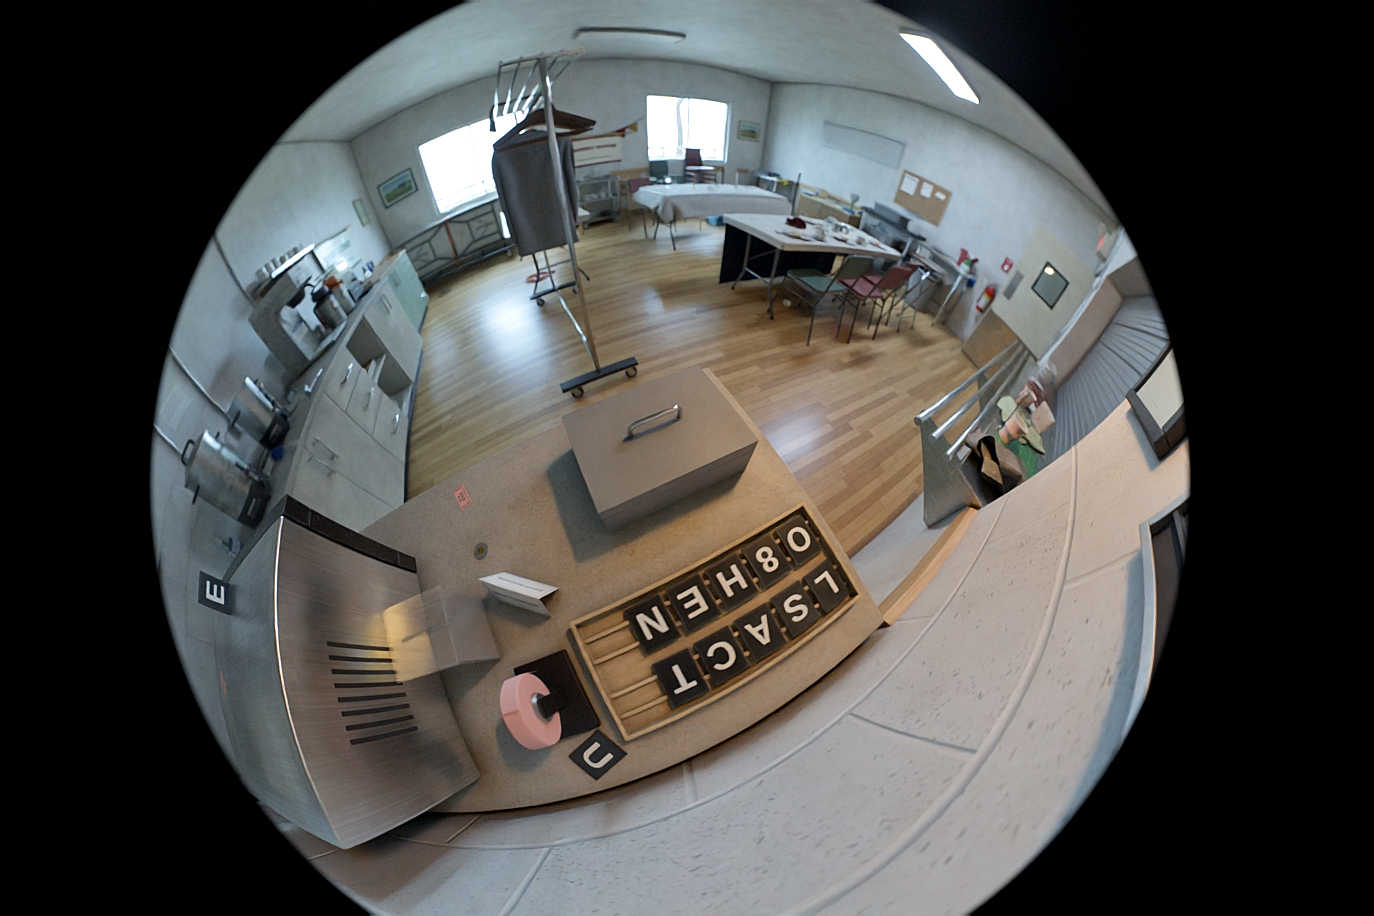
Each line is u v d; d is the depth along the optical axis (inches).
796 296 95.66
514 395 69.93
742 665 13.45
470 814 8.88
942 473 24.47
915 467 61.01
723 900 2.46
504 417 66.57
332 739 3.29
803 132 92.51
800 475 59.51
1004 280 57.55
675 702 12.61
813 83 53.94
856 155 80.61
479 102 43.69
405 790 4.74
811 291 67.98
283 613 4.03
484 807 8.75
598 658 13.93
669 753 11.69
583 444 16.09
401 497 50.63
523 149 31.61
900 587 17.64
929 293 93.52
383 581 11.42
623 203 142.49
